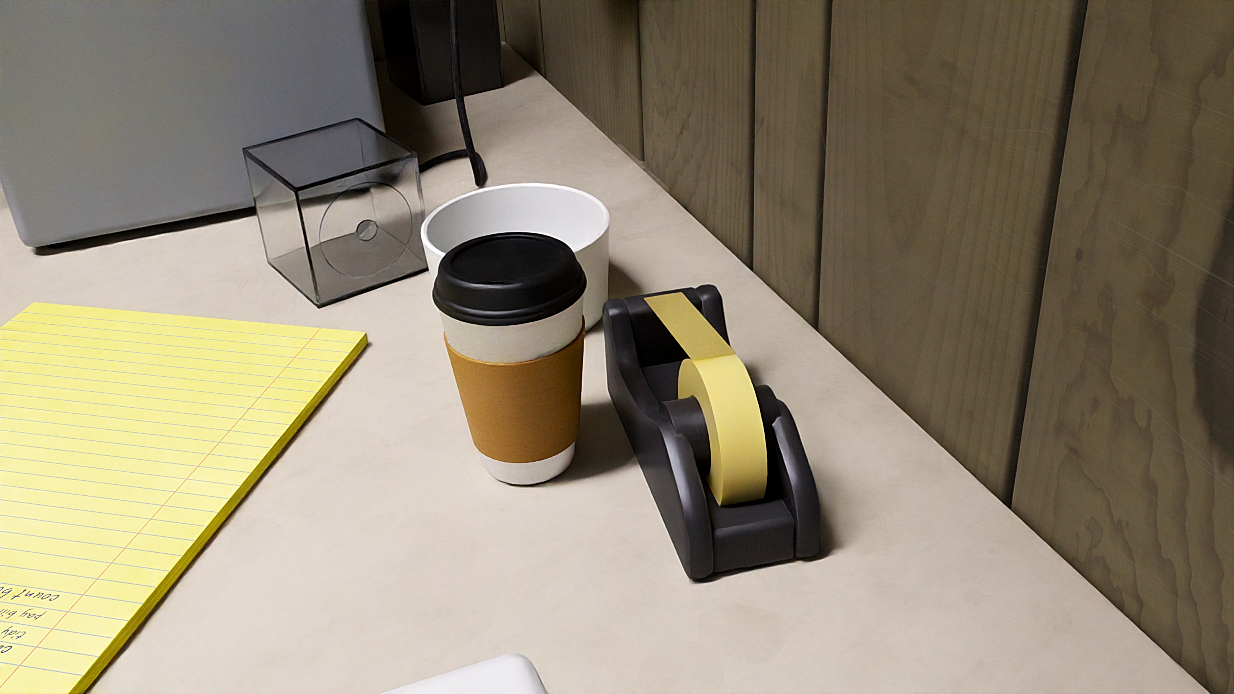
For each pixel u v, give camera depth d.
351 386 0.643
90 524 0.543
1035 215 0.475
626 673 0.462
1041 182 0.467
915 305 0.572
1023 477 0.522
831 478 0.556
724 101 0.720
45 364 0.663
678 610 0.489
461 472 0.574
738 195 0.731
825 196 0.630
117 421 0.612
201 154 0.798
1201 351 0.410
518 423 0.535
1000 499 0.544
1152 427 0.441
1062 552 0.509
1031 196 0.475
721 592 0.496
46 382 0.647
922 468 0.559
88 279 0.765
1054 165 0.462
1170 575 0.451
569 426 0.551
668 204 0.816
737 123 0.710
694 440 0.506
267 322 0.707
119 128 0.772
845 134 0.596
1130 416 0.450
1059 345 0.479
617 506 0.547
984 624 0.474
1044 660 0.457
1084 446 0.479
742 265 0.737
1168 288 0.418
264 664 0.476
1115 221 0.434
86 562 0.521
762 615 0.484
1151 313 0.428
